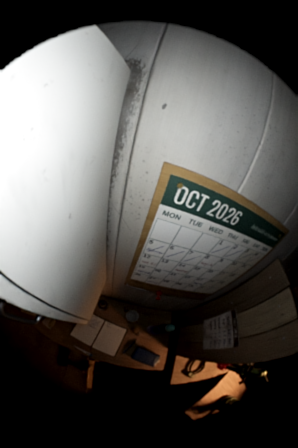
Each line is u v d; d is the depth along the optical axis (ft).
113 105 0.325
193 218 0.665
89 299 0.892
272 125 0.205
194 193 0.571
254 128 0.278
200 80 0.222
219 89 0.222
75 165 0.310
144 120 0.428
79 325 1.661
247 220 0.569
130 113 0.412
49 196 0.250
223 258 0.820
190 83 0.250
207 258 0.855
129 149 0.536
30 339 2.063
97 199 0.572
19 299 0.183
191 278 1.088
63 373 1.496
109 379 1.830
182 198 0.606
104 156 0.472
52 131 0.169
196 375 0.974
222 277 0.999
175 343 1.805
